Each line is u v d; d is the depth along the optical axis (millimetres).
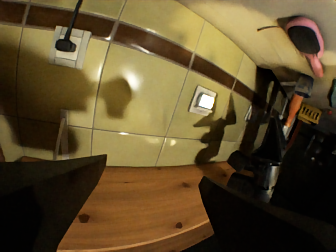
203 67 326
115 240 150
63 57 179
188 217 242
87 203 196
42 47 157
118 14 196
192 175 406
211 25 281
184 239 429
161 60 274
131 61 249
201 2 198
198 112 369
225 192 61
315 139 1165
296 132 840
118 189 263
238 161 262
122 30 214
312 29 99
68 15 154
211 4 193
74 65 195
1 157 162
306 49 143
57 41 145
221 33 303
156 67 277
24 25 119
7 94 148
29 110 186
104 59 226
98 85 242
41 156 230
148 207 244
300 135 1395
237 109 462
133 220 202
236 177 273
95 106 256
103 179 273
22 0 96
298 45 142
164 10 225
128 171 334
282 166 1575
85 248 116
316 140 1149
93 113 260
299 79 272
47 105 204
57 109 218
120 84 260
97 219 175
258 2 131
